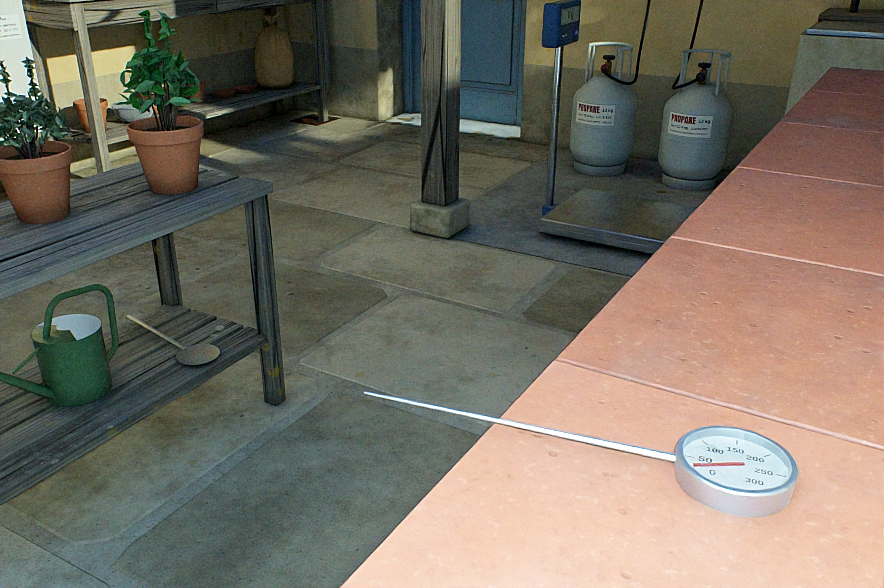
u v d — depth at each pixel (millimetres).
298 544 1632
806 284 539
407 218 3386
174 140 1719
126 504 1745
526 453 370
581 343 465
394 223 3331
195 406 2092
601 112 3779
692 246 601
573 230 3092
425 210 3158
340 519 1699
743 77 3826
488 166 4086
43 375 1707
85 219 1645
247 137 4622
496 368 2263
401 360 2304
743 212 669
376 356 2325
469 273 2865
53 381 1699
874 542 318
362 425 2011
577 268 2905
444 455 1899
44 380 1713
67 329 1787
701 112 3556
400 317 2551
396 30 4932
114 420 1677
